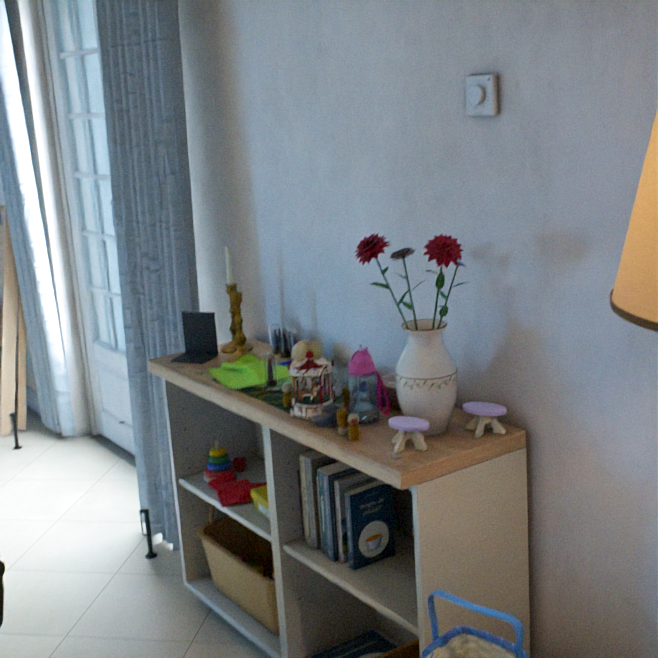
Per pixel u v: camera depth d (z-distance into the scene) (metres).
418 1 2.288
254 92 2.938
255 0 2.841
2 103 4.457
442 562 2.159
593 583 2.180
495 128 2.164
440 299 2.422
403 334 2.569
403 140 2.424
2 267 4.930
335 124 2.639
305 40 2.679
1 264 4.944
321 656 2.696
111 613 3.217
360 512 2.453
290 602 2.687
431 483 2.104
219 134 3.155
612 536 2.108
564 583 2.254
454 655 2.067
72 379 4.810
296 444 2.613
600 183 1.959
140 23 3.105
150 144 3.185
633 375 1.981
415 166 2.405
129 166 3.345
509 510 2.251
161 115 3.124
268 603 2.823
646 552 2.040
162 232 3.208
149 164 3.254
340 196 2.682
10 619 3.220
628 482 2.044
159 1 2.996
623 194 1.918
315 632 2.752
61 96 4.431
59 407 4.770
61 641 3.072
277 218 2.965
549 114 2.032
